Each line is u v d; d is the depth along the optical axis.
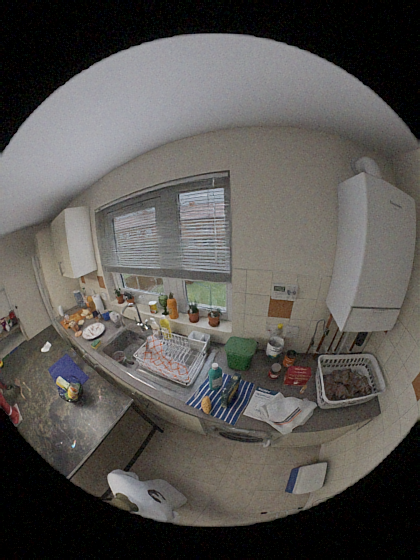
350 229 0.481
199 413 0.610
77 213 1.039
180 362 0.946
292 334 0.900
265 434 0.615
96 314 1.304
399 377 0.242
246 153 0.643
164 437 0.922
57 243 1.129
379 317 0.421
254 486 0.356
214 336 1.153
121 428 0.898
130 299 1.394
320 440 0.525
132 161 0.851
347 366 0.663
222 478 0.495
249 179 0.700
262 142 0.587
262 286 0.891
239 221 0.804
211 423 0.774
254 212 0.760
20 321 1.062
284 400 0.605
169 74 0.143
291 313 0.885
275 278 0.848
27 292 1.309
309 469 0.299
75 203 1.250
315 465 0.312
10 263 0.873
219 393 0.735
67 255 1.082
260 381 0.790
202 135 0.659
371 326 0.449
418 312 0.244
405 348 0.287
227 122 0.536
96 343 1.017
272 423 0.496
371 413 0.280
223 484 0.422
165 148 0.752
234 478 0.485
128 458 0.562
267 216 0.745
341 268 0.592
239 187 0.734
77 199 1.214
